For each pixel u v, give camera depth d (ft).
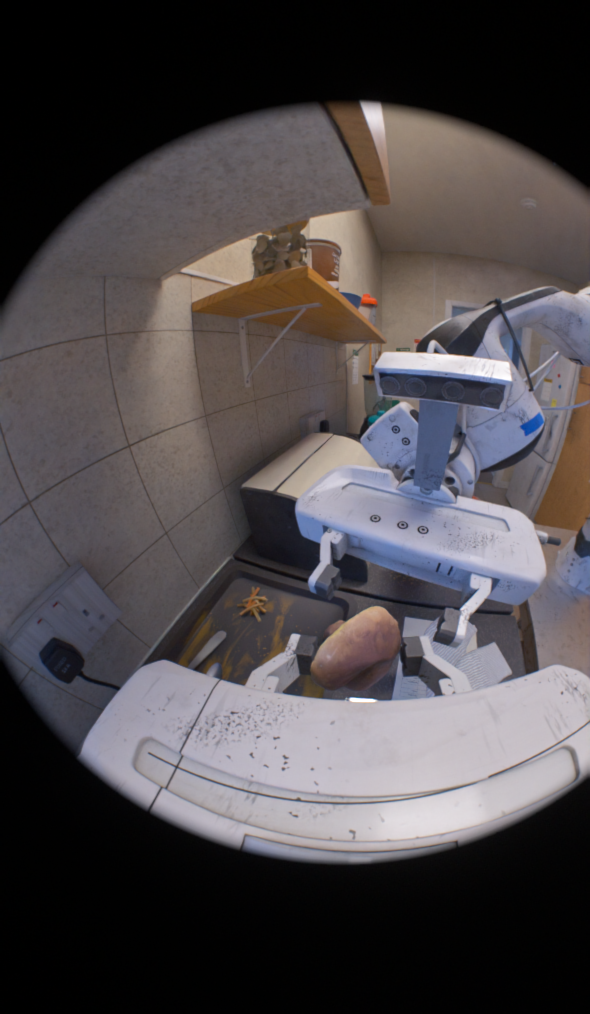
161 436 0.914
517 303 0.552
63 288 0.246
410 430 0.663
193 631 0.958
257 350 1.484
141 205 0.166
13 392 0.220
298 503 0.621
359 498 0.621
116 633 0.642
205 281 0.869
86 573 0.502
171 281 0.685
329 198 0.348
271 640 0.992
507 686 0.184
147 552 0.880
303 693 0.762
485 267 4.690
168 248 0.419
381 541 0.501
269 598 1.225
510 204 1.784
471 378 0.379
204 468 1.228
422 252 5.061
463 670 0.790
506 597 0.405
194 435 1.118
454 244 4.212
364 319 1.631
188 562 1.150
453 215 2.851
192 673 0.219
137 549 0.824
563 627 1.082
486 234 3.240
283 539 1.356
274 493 1.199
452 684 0.230
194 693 0.185
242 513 1.637
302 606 1.188
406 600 1.229
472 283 5.142
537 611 1.273
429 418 0.499
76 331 0.384
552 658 0.913
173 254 0.470
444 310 5.913
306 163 0.200
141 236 0.288
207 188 0.213
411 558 0.519
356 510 0.579
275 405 1.864
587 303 0.447
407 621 1.098
